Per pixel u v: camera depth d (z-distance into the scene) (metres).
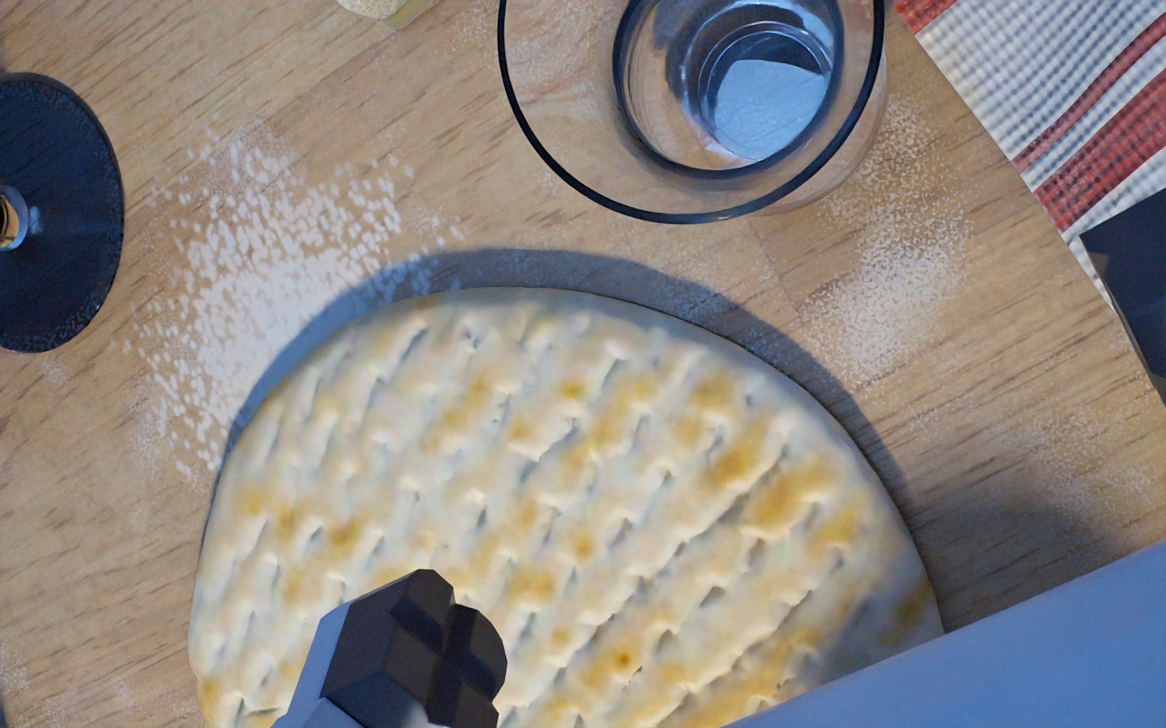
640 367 0.255
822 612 0.254
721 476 0.255
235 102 0.281
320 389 0.273
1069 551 0.253
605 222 0.265
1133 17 0.217
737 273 0.261
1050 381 0.250
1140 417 0.247
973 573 0.258
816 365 0.260
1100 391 0.248
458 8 0.267
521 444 0.263
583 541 0.263
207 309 0.289
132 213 0.291
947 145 0.248
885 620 0.252
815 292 0.258
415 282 0.276
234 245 0.286
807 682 0.257
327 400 0.272
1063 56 0.232
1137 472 0.248
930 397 0.255
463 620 0.130
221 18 0.279
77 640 0.311
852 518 0.251
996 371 0.252
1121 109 0.220
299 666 0.283
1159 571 0.058
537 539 0.267
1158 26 0.214
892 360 0.256
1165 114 0.215
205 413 0.292
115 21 0.286
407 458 0.269
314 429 0.274
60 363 0.301
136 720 0.310
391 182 0.275
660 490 0.259
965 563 0.258
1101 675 0.055
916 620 0.252
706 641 0.260
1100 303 0.246
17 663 0.318
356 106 0.274
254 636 0.285
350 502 0.275
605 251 0.266
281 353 0.286
